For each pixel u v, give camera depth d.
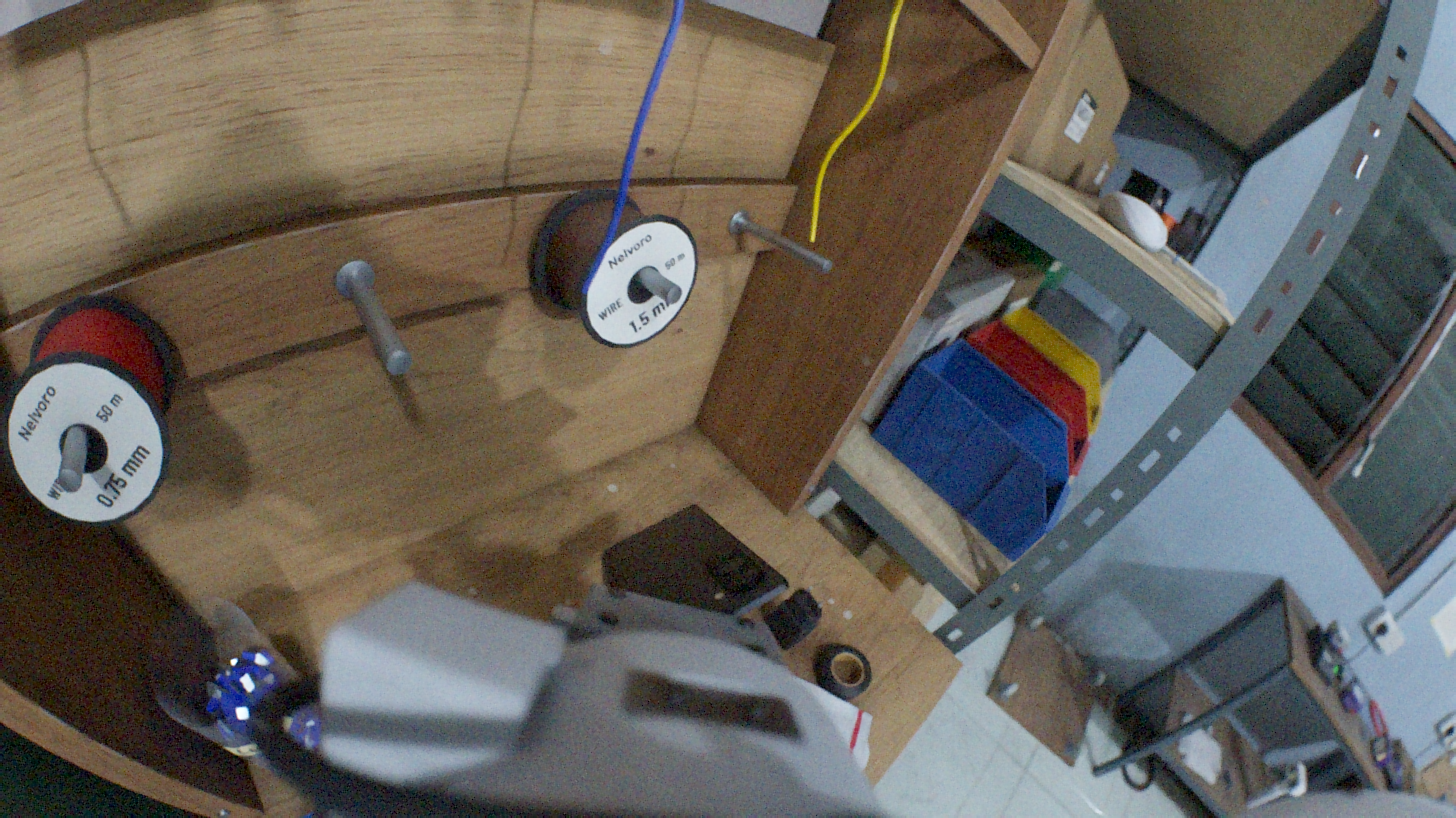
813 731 0.088
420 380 0.366
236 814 0.216
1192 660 1.277
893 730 0.479
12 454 0.089
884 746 0.463
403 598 0.088
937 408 0.606
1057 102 0.455
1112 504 0.411
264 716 0.055
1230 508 1.163
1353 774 0.733
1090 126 0.590
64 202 0.110
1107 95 0.560
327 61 0.183
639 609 0.168
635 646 0.104
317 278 0.242
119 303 0.147
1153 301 0.345
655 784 0.058
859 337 0.504
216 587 0.312
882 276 0.466
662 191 0.386
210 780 0.195
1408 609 0.646
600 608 0.158
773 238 0.443
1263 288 0.269
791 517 0.658
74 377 0.110
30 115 0.070
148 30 0.101
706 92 0.366
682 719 0.077
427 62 0.222
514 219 0.315
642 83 0.325
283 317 0.239
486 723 0.067
